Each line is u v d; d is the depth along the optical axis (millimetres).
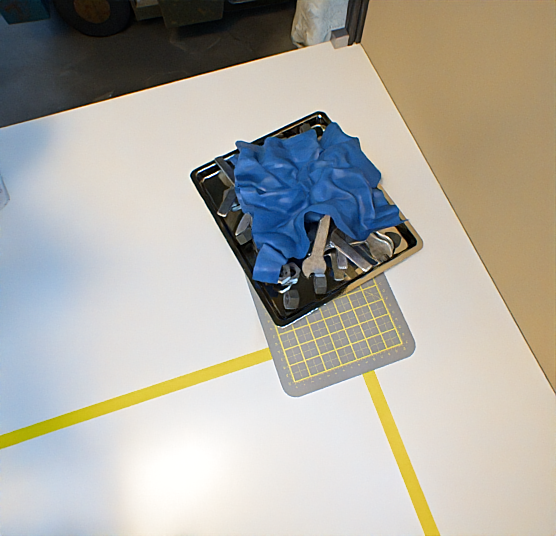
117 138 780
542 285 565
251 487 568
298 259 682
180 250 697
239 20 1879
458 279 674
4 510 561
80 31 1792
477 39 539
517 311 636
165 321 653
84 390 616
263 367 627
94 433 595
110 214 722
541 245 543
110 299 667
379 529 549
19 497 566
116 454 584
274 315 634
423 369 623
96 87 1745
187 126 788
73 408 607
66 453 585
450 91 626
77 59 1802
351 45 858
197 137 779
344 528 550
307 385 614
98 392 615
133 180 746
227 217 714
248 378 621
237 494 565
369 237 665
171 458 582
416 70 696
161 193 736
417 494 563
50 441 591
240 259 667
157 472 576
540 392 610
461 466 575
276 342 637
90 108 806
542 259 549
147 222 716
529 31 460
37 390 617
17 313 659
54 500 564
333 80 826
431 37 629
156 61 1794
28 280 679
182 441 590
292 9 1901
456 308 657
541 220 529
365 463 578
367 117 793
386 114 795
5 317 657
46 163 761
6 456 585
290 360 627
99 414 604
